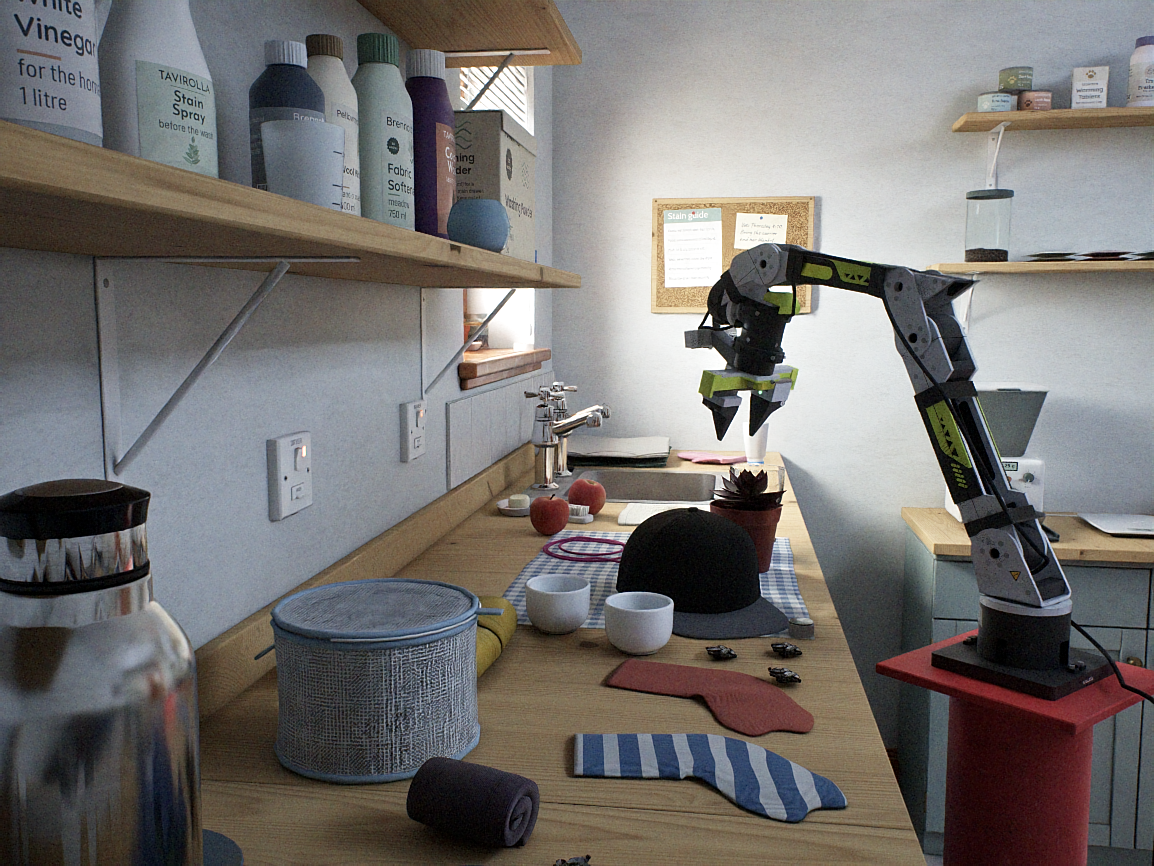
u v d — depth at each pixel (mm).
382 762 826
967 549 2339
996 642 1165
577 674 1073
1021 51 2615
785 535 1750
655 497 2444
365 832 748
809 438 2803
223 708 981
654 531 1303
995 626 1164
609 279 2829
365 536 1417
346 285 1329
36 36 513
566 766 856
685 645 1168
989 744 1151
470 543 1681
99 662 448
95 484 471
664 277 2790
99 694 444
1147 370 2662
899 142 2681
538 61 1650
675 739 900
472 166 1347
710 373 1401
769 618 1249
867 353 2754
